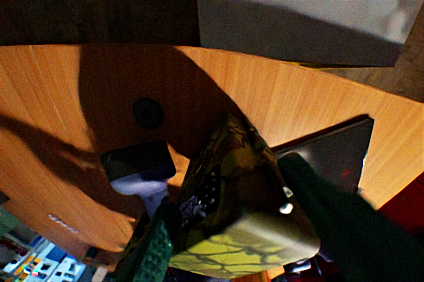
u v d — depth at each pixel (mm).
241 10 207
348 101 149
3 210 954
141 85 157
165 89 160
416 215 776
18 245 1180
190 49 134
